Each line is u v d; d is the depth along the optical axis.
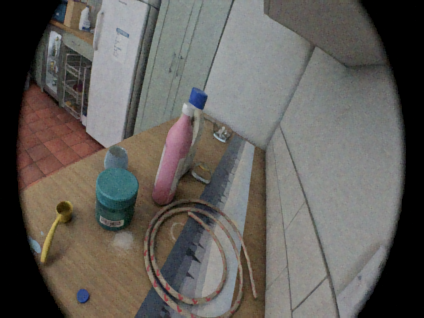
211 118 1.354
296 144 0.711
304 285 0.296
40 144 1.533
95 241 0.340
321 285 0.256
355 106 0.379
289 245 0.415
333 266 0.261
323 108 0.573
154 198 0.489
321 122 0.547
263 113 1.280
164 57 1.575
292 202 0.503
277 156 0.897
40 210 0.318
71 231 0.328
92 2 2.142
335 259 0.263
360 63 0.399
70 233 0.324
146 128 1.841
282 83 1.188
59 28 1.766
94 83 1.727
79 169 0.452
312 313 0.245
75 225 0.341
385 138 0.249
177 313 0.312
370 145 0.284
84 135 1.963
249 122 1.327
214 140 1.043
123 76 1.601
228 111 1.352
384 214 0.201
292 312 0.297
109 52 1.577
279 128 1.142
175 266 0.382
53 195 0.360
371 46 0.286
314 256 0.307
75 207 0.370
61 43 1.800
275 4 0.412
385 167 0.230
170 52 1.546
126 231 0.391
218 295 0.373
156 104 1.729
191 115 0.431
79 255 0.304
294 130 0.820
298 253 0.363
